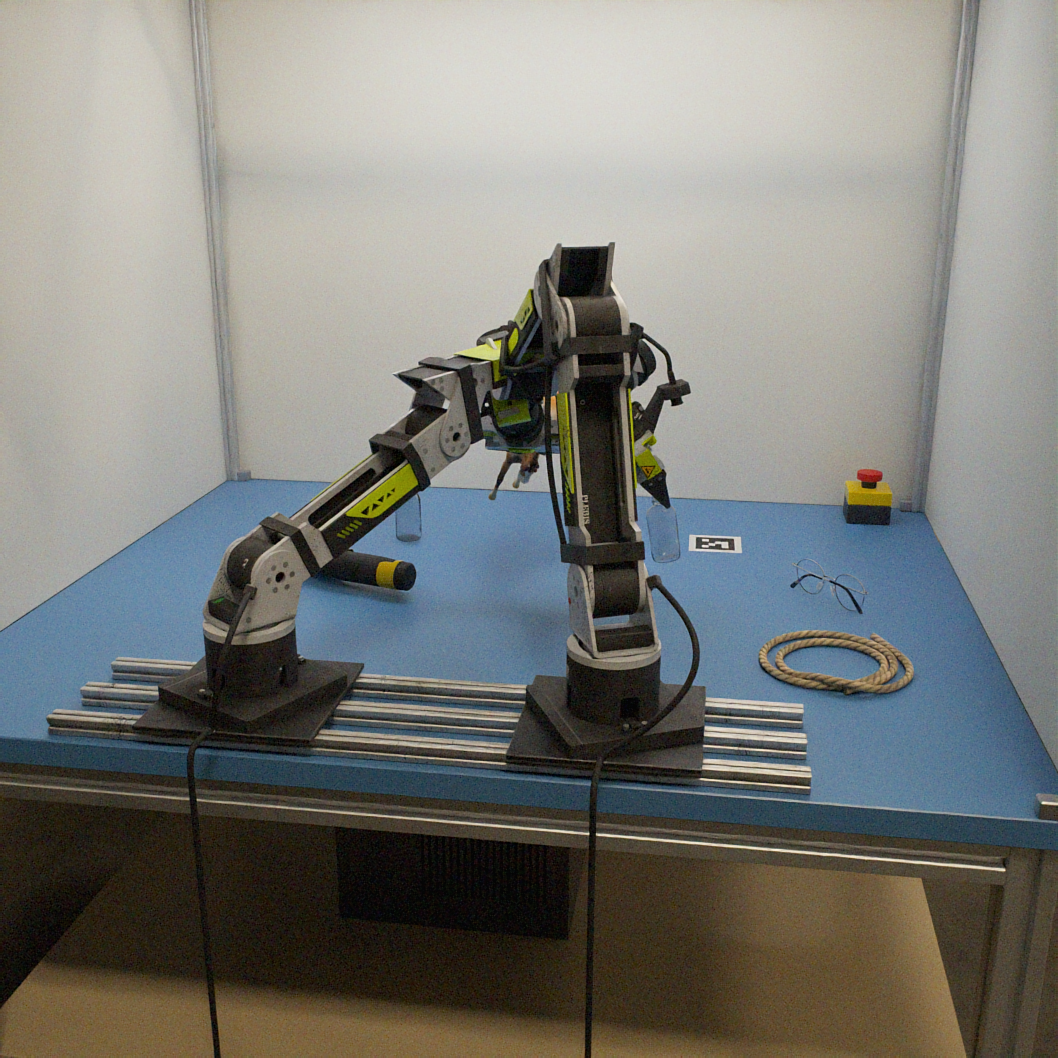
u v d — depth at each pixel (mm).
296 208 2047
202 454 2091
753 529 1932
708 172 1928
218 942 1673
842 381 1996
